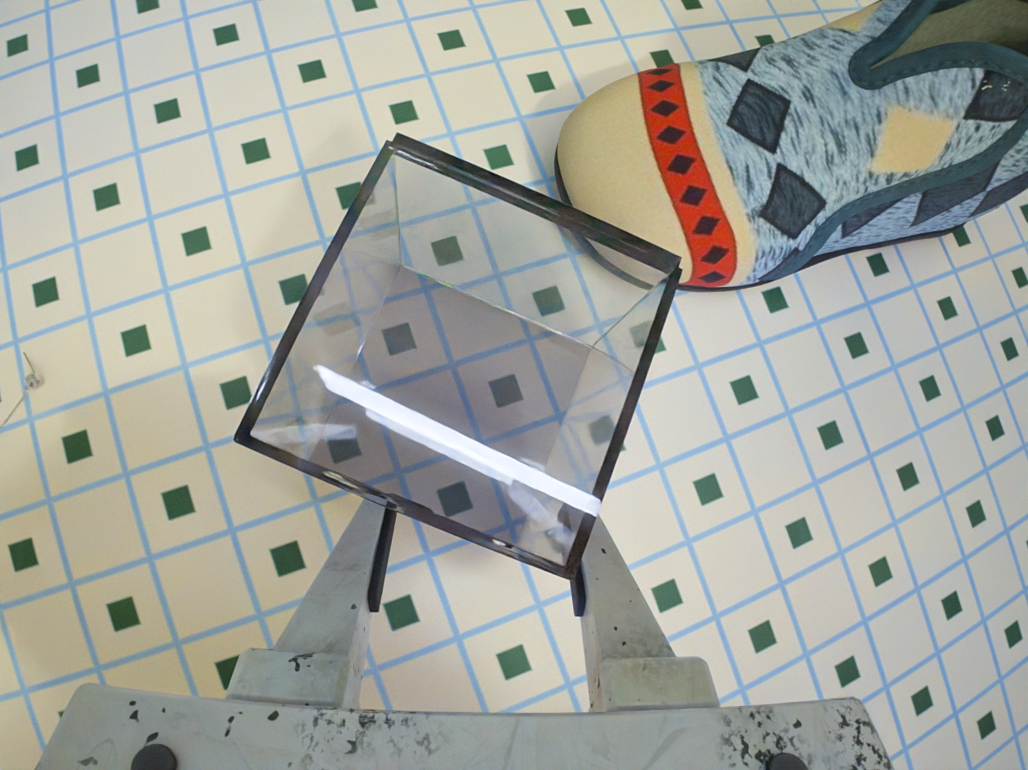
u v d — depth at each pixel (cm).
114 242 19.8
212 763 7.4
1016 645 22.3
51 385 18.6
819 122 17.5
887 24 16.0
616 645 11.2
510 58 23.6
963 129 15.9
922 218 20.9
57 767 6.9
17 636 16.9
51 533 17.7
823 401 22.9
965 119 15.6
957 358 24.4
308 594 11.9
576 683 19.5
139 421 18.9
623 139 19.1
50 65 20.6
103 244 19.7
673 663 10.6
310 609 11.6
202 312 19.9
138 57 21.2
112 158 20.3
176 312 19.7
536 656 19.5
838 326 23.6
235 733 7.9
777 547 21.5
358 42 22.7
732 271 20.4
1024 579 23.0
